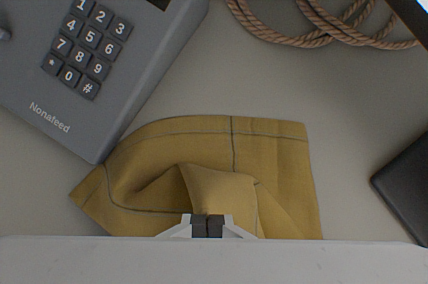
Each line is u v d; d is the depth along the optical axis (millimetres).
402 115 315
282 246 127
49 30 266
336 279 106
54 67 266
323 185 302
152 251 121
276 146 300
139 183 279
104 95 267
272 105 310
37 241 125
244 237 150
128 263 112
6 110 297
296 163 295
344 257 120
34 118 277
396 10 203
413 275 110
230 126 304
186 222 168
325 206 300
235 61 315
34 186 290
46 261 112
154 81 286
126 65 262
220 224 167
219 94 309
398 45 316
